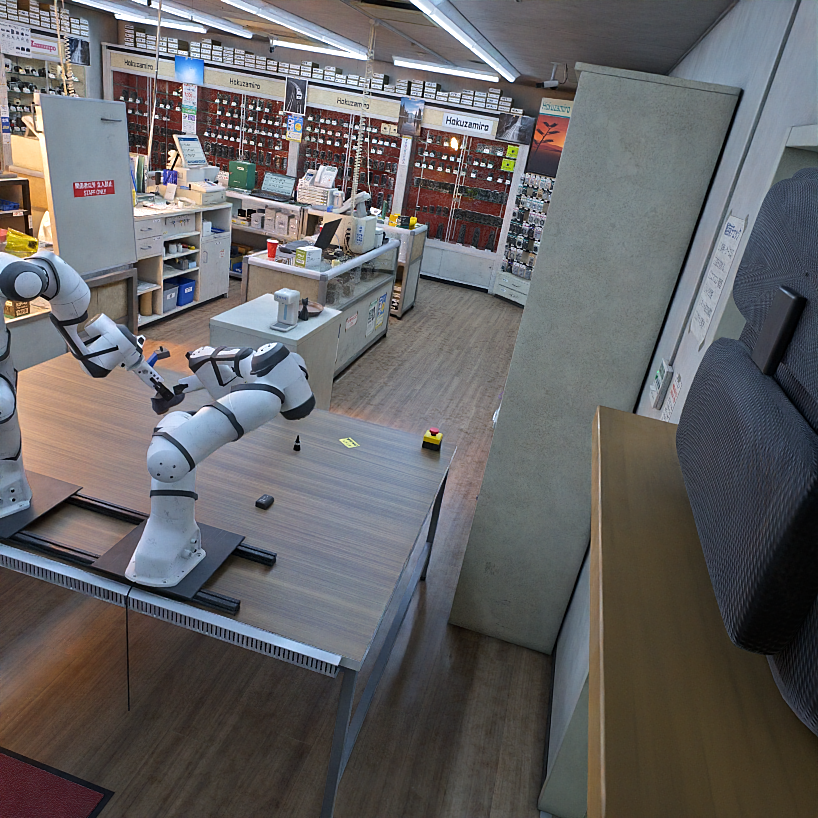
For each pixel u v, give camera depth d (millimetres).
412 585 2646
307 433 2644
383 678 2462
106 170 3380
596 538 378
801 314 303
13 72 7578
